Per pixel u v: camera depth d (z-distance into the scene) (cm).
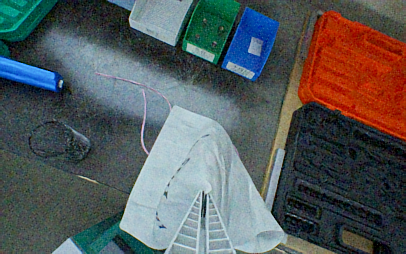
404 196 52.3
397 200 51.3
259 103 56.2
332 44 61.0
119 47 52.2
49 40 49.0
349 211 47.3
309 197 46.1
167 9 57.3
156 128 48.7
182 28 56.0
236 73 57.1
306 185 46.7
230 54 58.1
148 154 46.4
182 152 47.8
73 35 50.6
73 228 106.8
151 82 51.5
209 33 58.6
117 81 49.7
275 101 57.5
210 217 16.5
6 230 101.6
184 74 53.9
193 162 27.7
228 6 56.2
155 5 56.9
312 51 58.7
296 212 44.5
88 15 52.8
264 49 60.2
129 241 91.4
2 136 42.0
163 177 45.5
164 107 50.4
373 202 49.9
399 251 47.8
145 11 55.7
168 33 55.3
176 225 32.8
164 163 46.2
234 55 58.3
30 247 101.6
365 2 67.6
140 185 44.0
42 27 49.5
